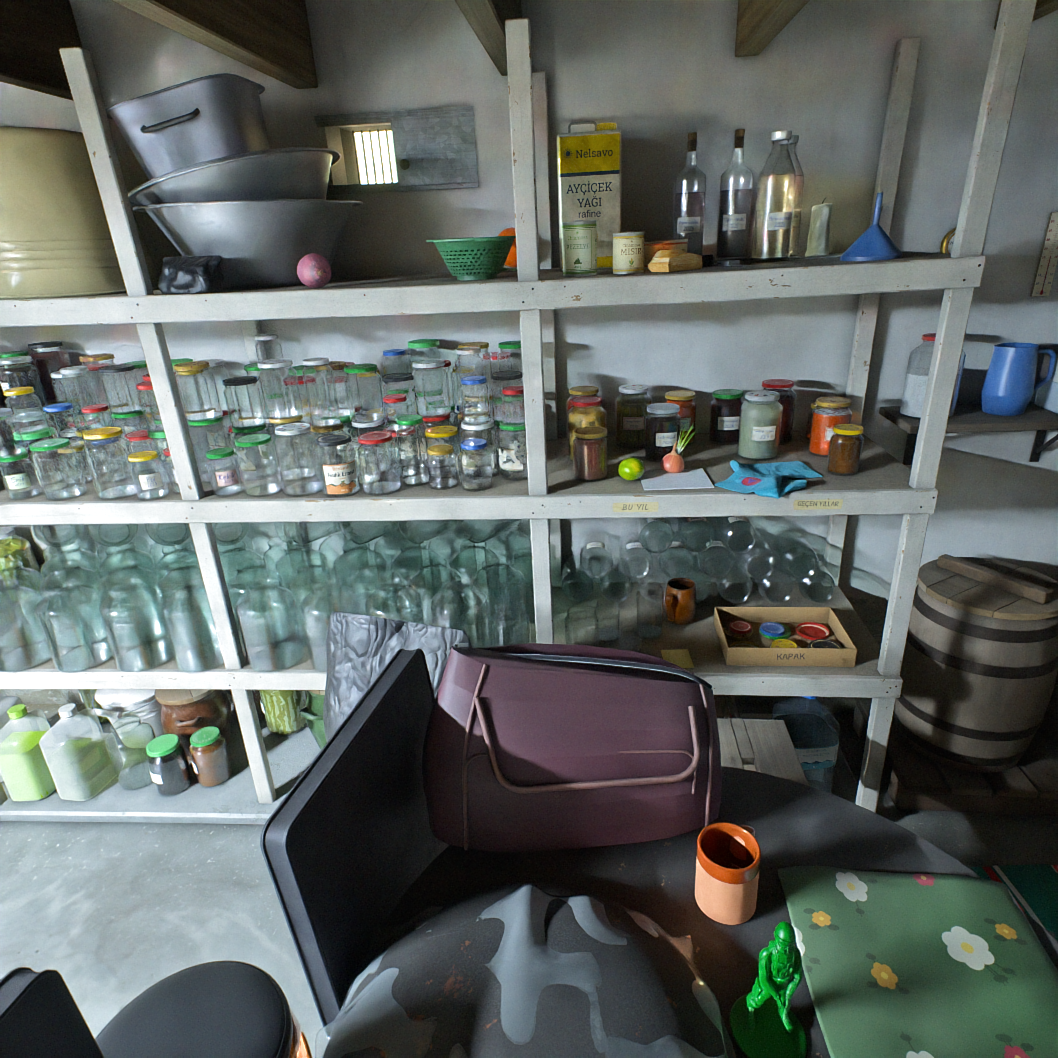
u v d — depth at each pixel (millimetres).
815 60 1754
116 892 1953
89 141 1477
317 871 843
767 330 2005
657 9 1741
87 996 1694
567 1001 773
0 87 1939
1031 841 1966
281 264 1662
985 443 2078
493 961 821
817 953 890
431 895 1000
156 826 2162
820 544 2243
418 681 1117
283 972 1714
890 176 1799
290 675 1945
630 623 2097
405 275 1974
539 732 1013
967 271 1412
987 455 2091
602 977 802
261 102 1894
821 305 1968
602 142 1677
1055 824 2017
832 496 1613
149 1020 1163
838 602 2154
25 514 1815
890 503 1608
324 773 874
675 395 1983
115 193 1512
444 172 1911
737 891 912
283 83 1872
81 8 1851
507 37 1341
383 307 1534
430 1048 743
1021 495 2129
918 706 2054
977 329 1960
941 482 2133
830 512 1628
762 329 2005
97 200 1676
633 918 906
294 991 1670
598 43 1777
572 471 1846
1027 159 1799
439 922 900
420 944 869
